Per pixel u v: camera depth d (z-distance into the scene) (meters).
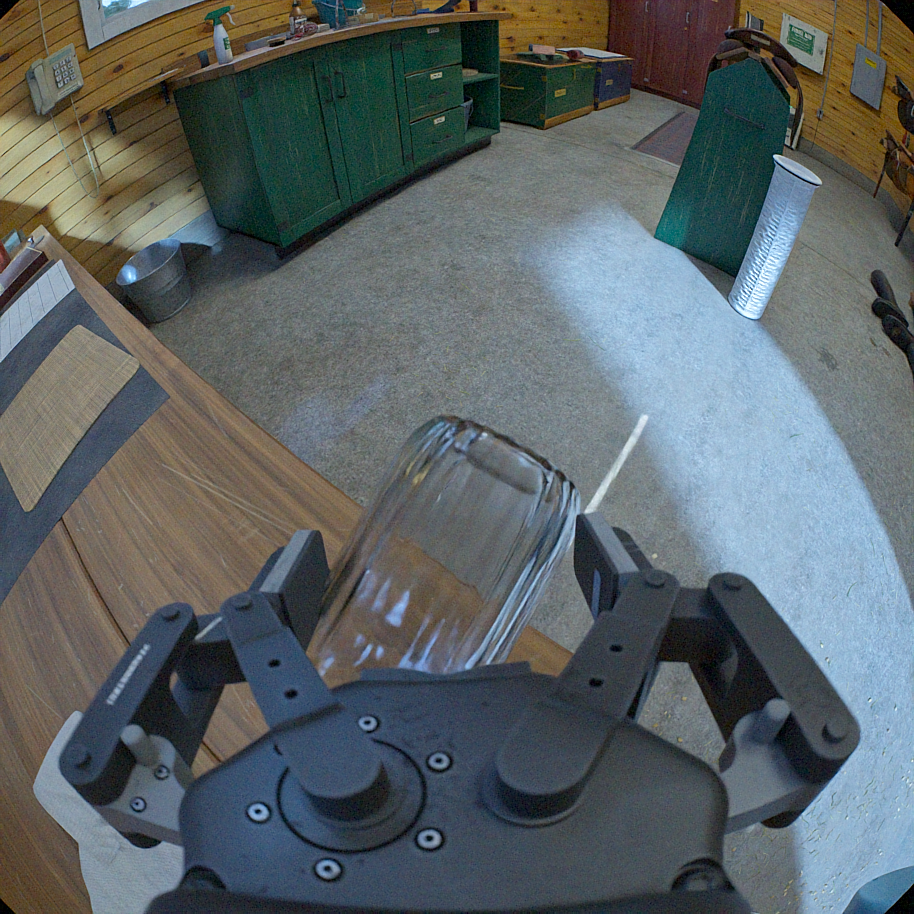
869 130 2.127
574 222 1.747
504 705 0.068
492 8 2.020
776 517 1.015
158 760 0.057
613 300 1.461
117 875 0.121
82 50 0.654
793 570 0.933
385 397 1.273
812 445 1.123
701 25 2.377
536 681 0.073
